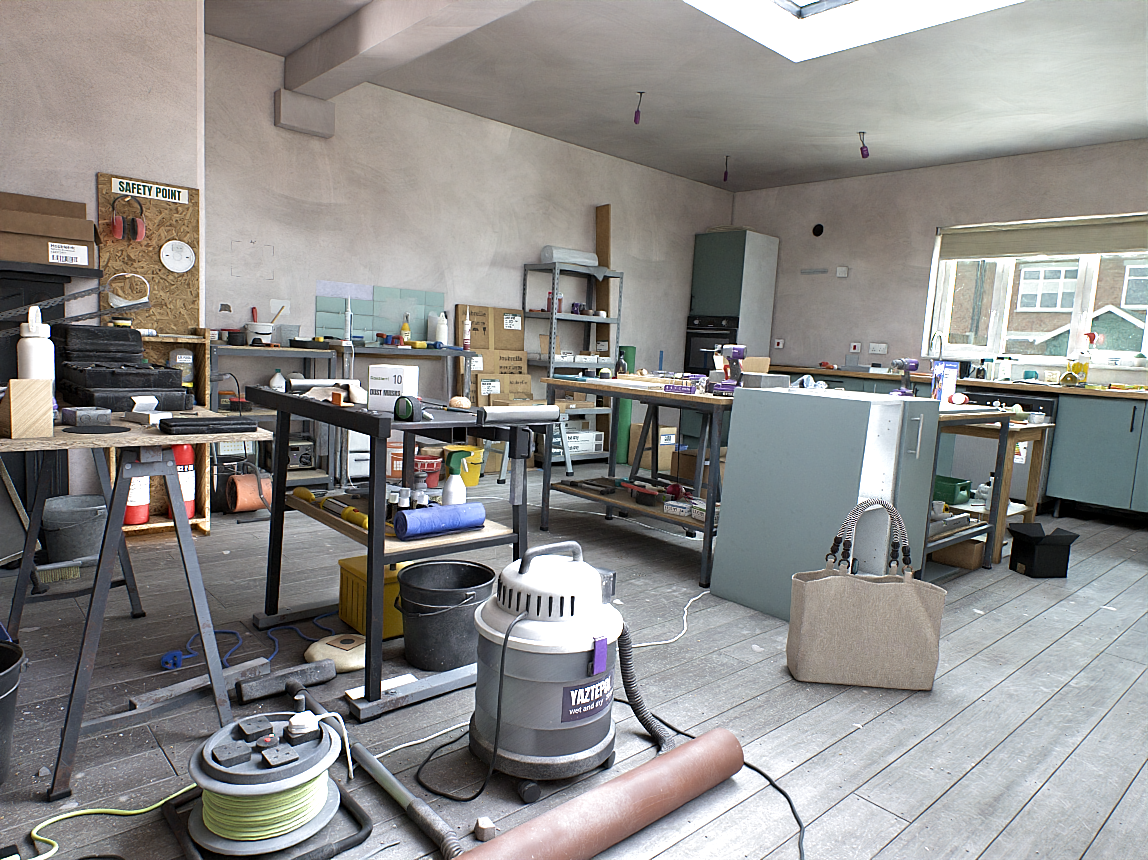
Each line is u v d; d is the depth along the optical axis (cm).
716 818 162.4
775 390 313.3
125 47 319.3
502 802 163.0
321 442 265.5
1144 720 219.8
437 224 540.4
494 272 579.1
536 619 164.5
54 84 304.7
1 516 251.1
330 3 376.0
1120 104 451.4
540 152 594.2
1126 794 180.5
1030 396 521.4
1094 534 469.9
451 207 546.4
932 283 627.0
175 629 243.7
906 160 604.9
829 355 693.3
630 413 634.8
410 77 477.9
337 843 143.8
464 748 183.5
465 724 194.0
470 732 174.2
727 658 246.6
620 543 382.0
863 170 645.0
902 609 228.6
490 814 158.7
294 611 254.0
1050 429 505.3
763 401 294.3
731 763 172.1
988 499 398.4
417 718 196.4
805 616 230.4
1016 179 572.4
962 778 183.9
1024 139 531.3
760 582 293.0
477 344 567.8
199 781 139.4
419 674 221.9
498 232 576.9
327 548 343.3
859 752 192.5
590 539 386.3
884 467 289.8
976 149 562.7
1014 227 576.4
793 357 721.5
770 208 734.5
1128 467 478.8
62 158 309.5
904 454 287.1
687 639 260.7
